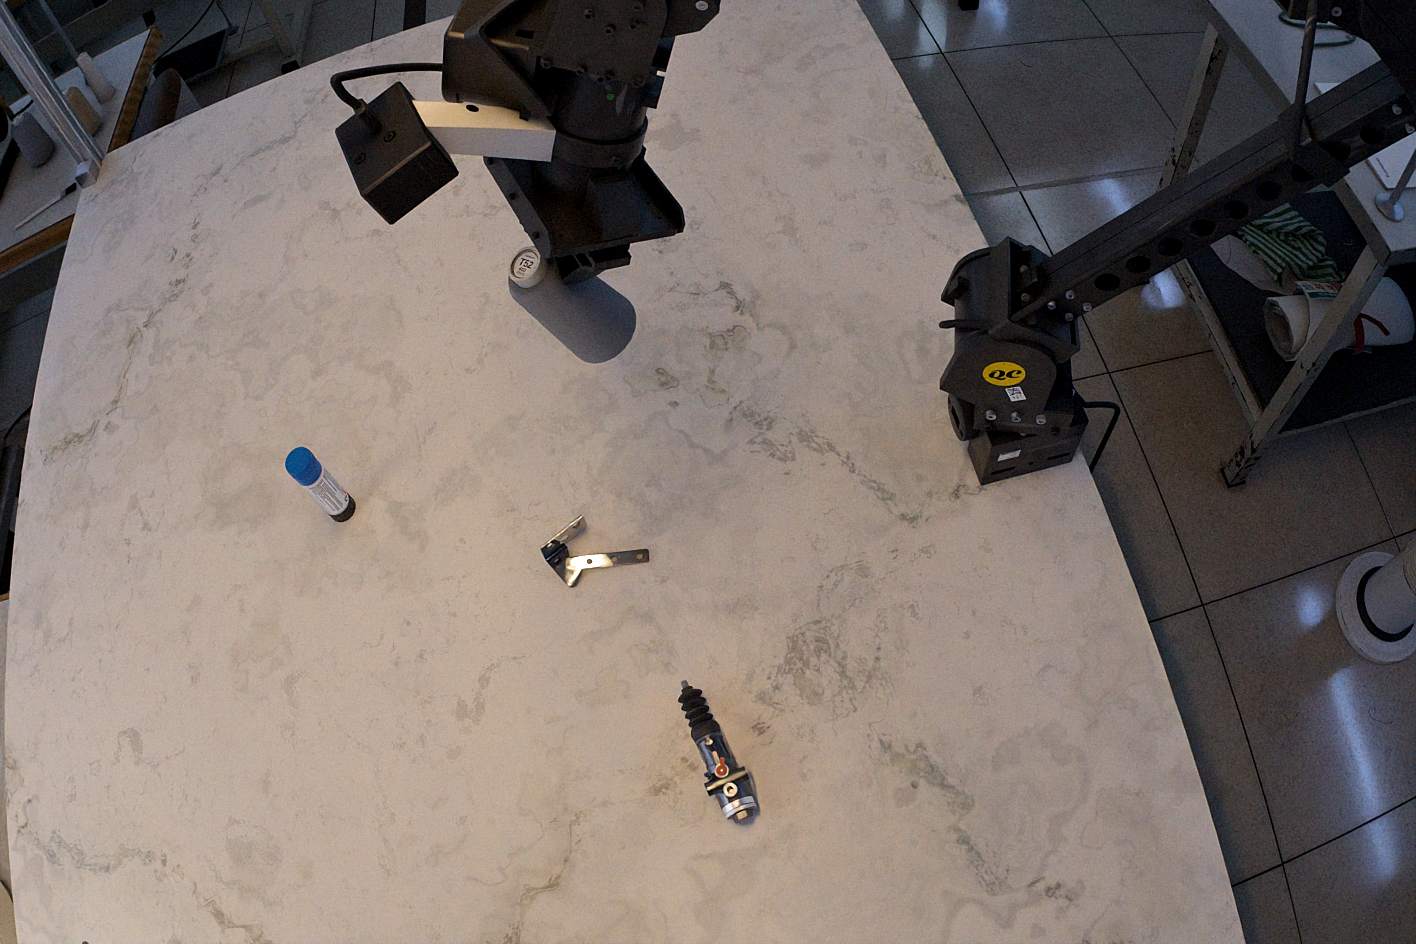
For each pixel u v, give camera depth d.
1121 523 1.727
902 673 0.738
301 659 0.784
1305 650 1.583
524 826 0.712
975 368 0.667
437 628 0.787
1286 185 0.485
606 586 0.790
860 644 0.751
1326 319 1.279
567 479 0.834
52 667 0.801
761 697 0.741
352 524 0.835
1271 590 1.639
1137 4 2.366
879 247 0.909
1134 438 1.796
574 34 0.451
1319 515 1.689
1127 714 0.705
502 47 0.470
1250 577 1.655
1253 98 2.182
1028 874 0.663
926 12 2.376
